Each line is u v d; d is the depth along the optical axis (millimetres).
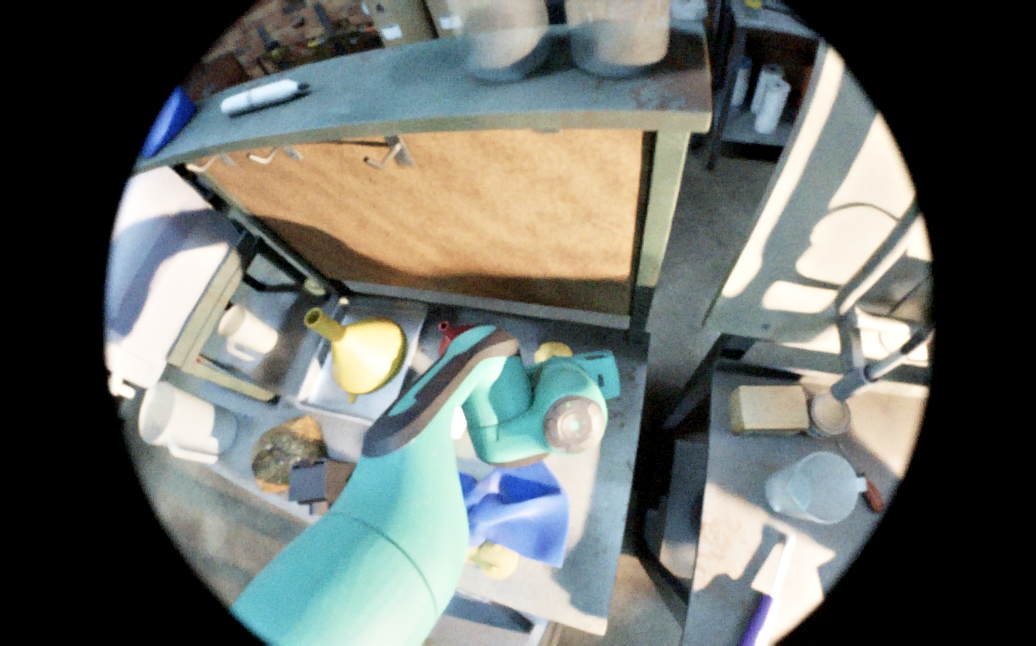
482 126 240
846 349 394
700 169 1941
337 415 755
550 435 386
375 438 275
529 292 666
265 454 690
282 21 2128
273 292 1027
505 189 441
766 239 338
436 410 305
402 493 243
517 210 471
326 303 958
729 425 571
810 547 461
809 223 304
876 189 247
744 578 467
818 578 436
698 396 866
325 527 211
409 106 255
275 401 834
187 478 1694
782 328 469
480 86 247
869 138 214
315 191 541
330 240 678
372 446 273
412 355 810
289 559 186
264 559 1426
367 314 906
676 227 1794
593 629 523
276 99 310
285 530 1474
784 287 393
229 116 344
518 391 434
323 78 323
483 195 461
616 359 725
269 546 1451
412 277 736
